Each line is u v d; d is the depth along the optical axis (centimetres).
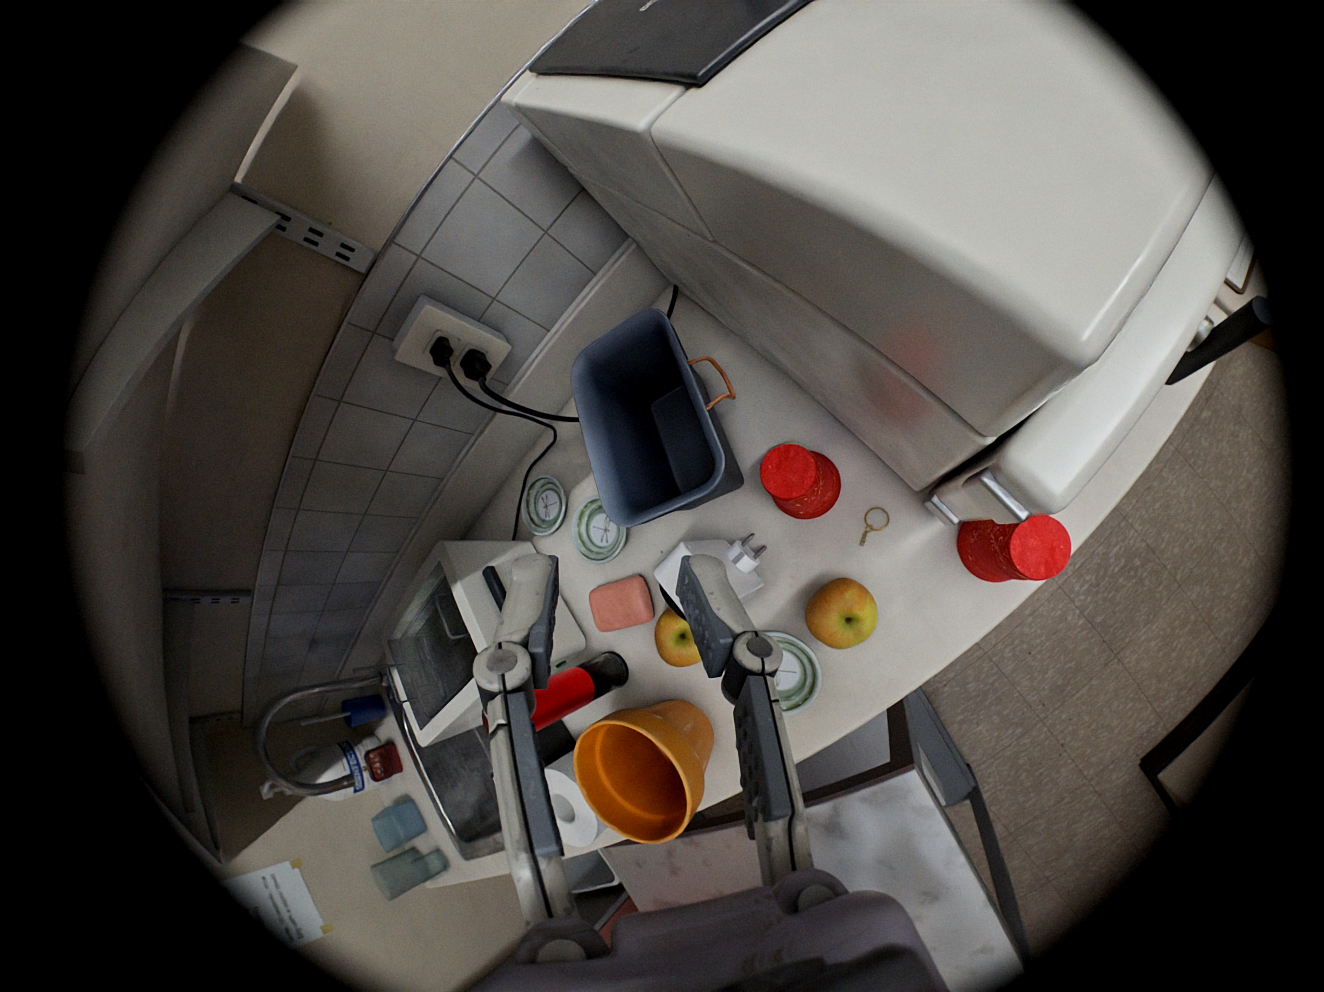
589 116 16.0
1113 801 60.9
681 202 18.8
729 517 44.8
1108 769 65.2
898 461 30.2
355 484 45.9
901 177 8.4
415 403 44.0
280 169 19.0
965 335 9.5
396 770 71.6
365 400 39.0
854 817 38.5
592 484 55.1
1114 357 11.4
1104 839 58.0
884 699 33.7
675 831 28.8
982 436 14.0
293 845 52.3
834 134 9.4
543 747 46.2
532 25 21.8
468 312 40.0
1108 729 68.8
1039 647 85.4
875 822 37.2
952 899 29.4
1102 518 26.5
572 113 16.9
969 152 7.5
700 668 43.5
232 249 14.2
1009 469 13.7
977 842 79.0
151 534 22.0
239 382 27.8
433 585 47.7
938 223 7.8
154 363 14.0
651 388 48.7
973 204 7.4
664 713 37.6
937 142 7.9
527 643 7.9
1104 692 72.3
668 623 39.3
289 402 33.2
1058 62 5.9
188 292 10.3
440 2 16.6
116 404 6.1
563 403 59.5
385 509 52.6
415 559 63.8
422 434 48.0
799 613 39.4
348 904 50.1
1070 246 6.2
